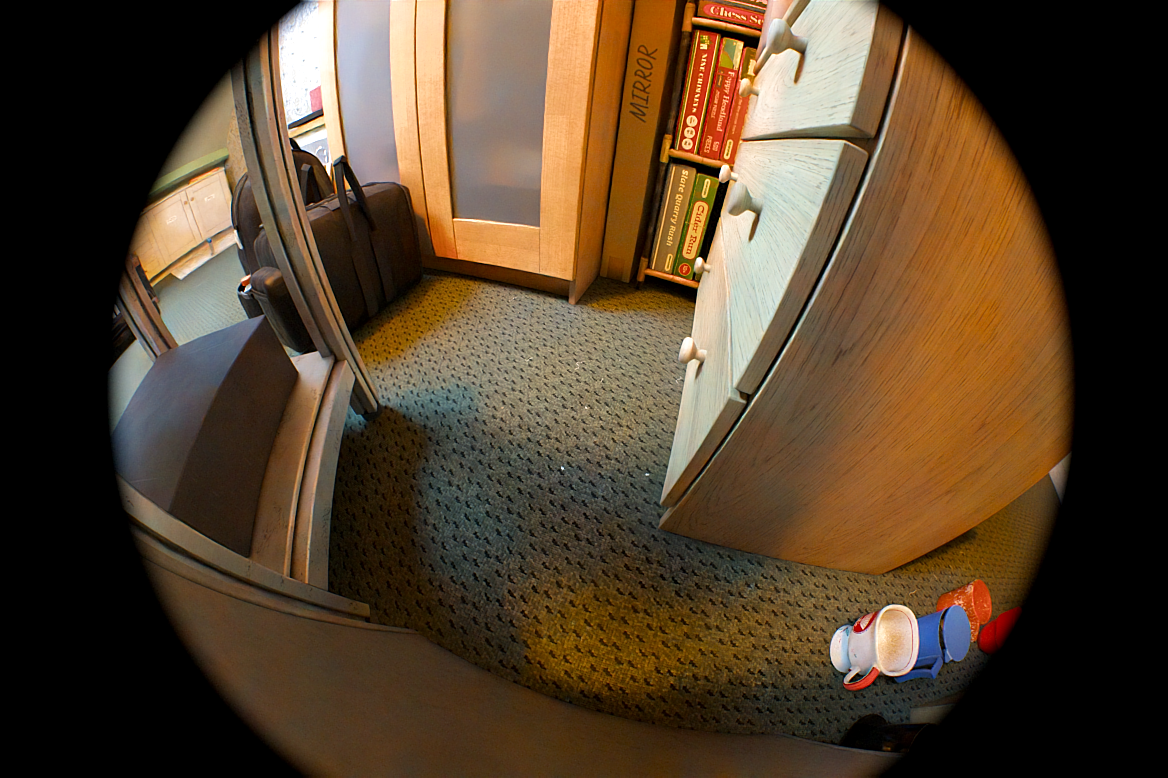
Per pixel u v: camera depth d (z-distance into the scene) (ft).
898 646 0.666
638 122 1.792
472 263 2.560
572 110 1.377
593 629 0.981
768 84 0.818
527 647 0.908
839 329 0.484
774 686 0.793
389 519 1.164
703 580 1.135
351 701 0.222
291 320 1.423
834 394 0.577
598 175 1.913
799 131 0.490
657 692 0.814
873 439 0.607
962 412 0.442
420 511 1.219
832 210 0.365
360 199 1.516
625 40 1.327
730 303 0.954
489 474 1.397
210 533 0.405
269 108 0.414
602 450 1.555
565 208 1.838
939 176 0.232
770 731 0.656
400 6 0.900
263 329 0.797
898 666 0.585
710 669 0.871
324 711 0.165
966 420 0.446
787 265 0.487
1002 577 0.849
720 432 0.785
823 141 0.350
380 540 1.091
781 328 0.540
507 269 2.501
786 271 0.488
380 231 1.774
